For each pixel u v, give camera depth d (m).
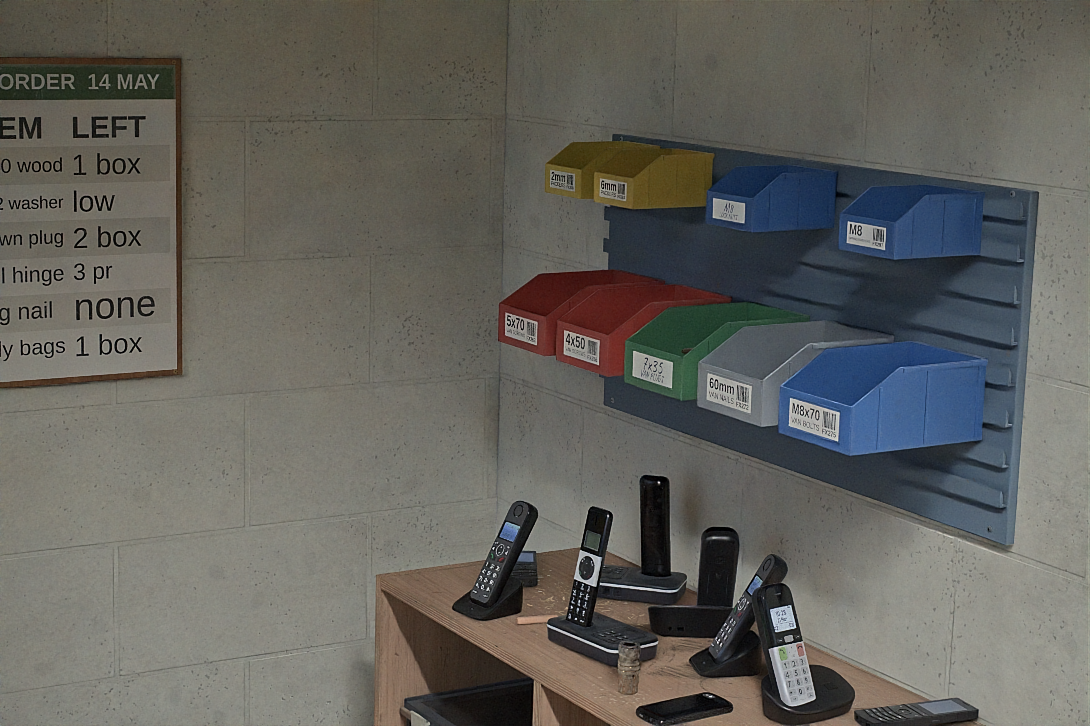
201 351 3.282
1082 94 2.345
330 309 3.386
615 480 3.272
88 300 3.159
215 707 3.402
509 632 2.871
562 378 3.393
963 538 2.571
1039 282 2.425
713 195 2.708
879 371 2.569
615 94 3.194
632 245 3.133
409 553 3.543
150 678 3.333
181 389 3.276
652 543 3.033
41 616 3.220
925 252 2.425
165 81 3.162
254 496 3.373
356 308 3.410
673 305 2.870
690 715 2.536
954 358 2.518
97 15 3.103
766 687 2.550
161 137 3.174
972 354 2.511
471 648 3.226
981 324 2.477
